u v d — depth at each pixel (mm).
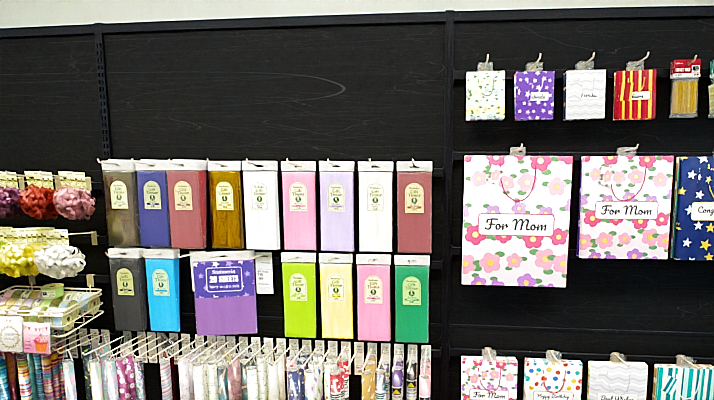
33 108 2147
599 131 1885
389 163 1938
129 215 2065
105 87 2083
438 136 1959
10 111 2162
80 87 2108
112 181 2053
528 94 1813
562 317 1995
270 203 1990
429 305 2054
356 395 2145
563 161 1826
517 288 2001
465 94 1926
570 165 1825
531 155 1895
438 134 1958
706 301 1920
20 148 2179
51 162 2170
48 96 2131
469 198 1879
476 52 1900
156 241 2074
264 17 1965
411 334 2005
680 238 1806
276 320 2143
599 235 1829
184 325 2198
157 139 2098
